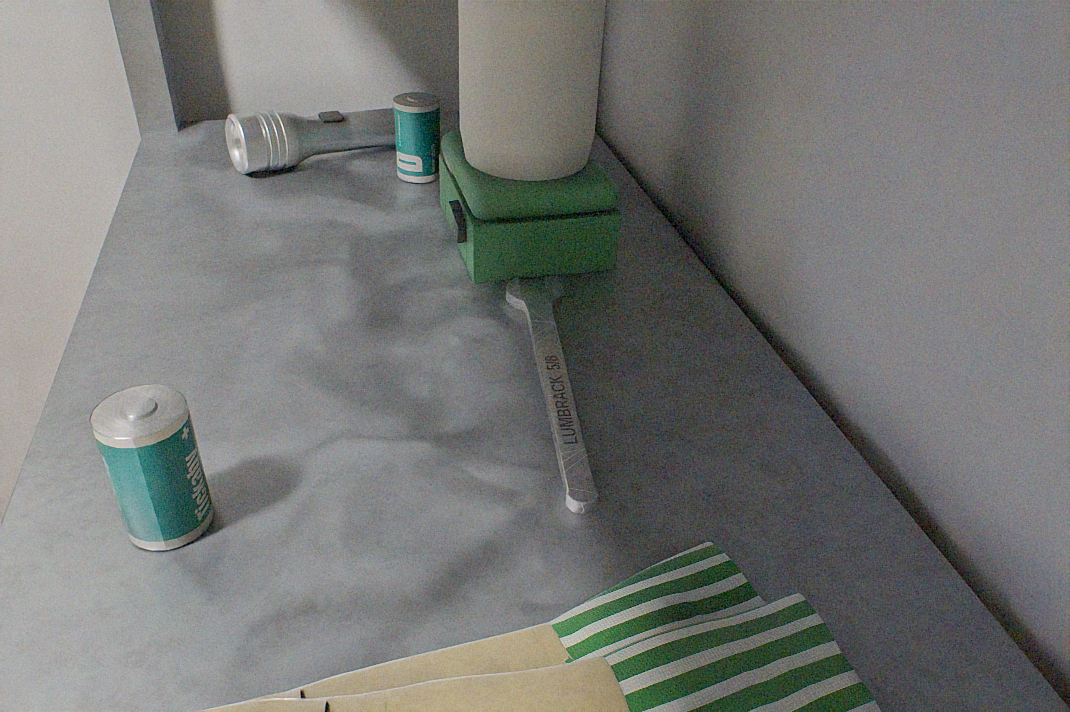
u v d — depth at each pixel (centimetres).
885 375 41.2
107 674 30.0
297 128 64.6
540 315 49.2
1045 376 31.8
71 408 41.8
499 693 27.8
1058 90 30.0
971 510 36.4
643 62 67.5
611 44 74.4
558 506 37.6
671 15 61.4
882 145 39.7
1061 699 30.8
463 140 53.4
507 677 28.5
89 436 40.1
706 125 57.6
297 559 34.5
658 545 36.0
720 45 54.4
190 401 42.6
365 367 45.5
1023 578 34.0
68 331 85.3
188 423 33.0
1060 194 30.4
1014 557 34.3
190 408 42.1
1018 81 31.7
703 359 47.5
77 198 78.2
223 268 53.6
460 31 49.7
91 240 80.7
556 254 53.6
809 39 44.6
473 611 32.8
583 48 48.5
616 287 53.7
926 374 38.3
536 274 54.1
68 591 32.8
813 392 47.8
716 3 54.4
